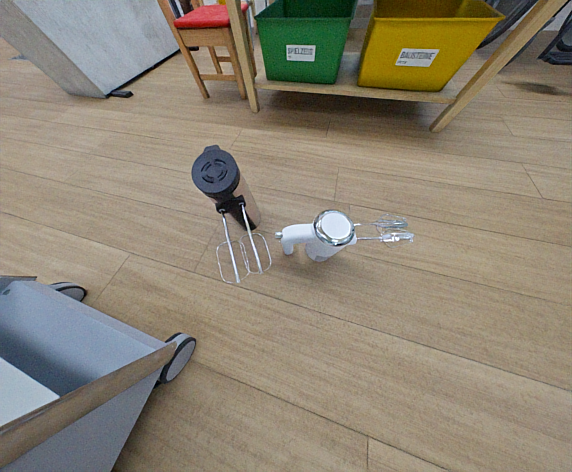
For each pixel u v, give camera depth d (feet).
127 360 0.748
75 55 2.427
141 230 1.517
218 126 2.313
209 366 1.008
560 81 2.503
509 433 0.825
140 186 1.798
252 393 0.939
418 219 1.444
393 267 1.251
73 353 0.771
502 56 1.351
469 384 0.918
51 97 3.040
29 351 0.782
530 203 1.474
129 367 0.599
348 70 2.179
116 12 2.743
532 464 0.775
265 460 0.817
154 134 2.286
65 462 0.472
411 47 1.533
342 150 1.943
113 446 0.624
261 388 0.948
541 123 2.025
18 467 0.377
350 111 2.353
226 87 2.918
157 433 0.879
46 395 0.440
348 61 2.329
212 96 2.772
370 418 0.871
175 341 0.844
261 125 2.278
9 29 2.221
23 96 3.119
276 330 1.085
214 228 1.493
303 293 1.189
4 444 0.337
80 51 2.465
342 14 2.126
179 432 0.877
